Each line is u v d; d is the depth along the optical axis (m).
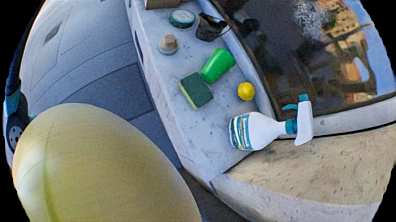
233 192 0.403
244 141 0.353
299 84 1.404
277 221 0.222
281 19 0.852
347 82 0.699
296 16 0.688
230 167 0.418
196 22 0.449
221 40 0.476
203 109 0.407
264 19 1.019
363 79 0.426
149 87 1.111
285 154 0.325
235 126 0.391
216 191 0.598
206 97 0.380
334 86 0.910
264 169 0.317
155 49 0.377
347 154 0.134
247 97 0.416
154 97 1.020
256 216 0.315
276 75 1.694
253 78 0.445
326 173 0.152
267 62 1.307
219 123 0.420
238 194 0.373
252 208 0.321
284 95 1.710
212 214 0.396
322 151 0.218
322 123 0.259
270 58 1.244
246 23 1.249
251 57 0.444
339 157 0.152
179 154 1.043
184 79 0.364
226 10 1.360
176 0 0.382
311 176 0.180
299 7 0.587
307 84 1.287
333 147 0.194
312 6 0.454
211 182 0.596
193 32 0.435
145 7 0.367
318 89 1.156
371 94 0.314
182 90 0.381
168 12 0.412
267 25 1.038
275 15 0.878
